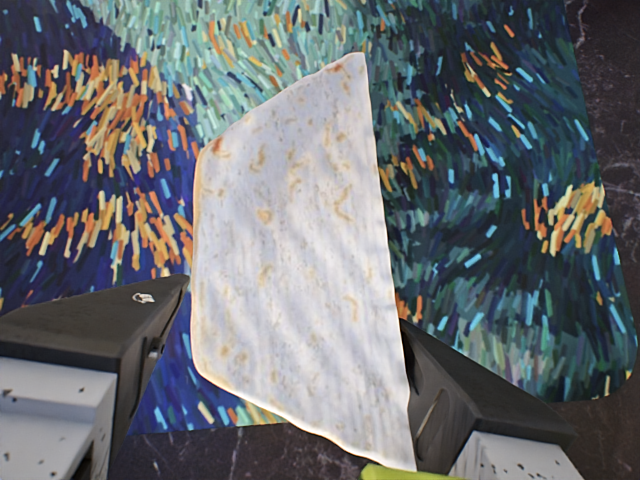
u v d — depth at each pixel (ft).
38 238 0.590
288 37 0.670
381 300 0.413
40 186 0.606
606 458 0.560
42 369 0.230
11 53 0.650
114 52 0.656
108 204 0.603
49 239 0.590
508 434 0.284
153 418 0.544
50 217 0.597
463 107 0.652
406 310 0.582
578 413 0.571
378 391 0.390
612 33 0.701
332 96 0.448
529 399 0.324
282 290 0.407
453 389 0.315
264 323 0.399
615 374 0.572
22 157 0.615
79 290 0.576
